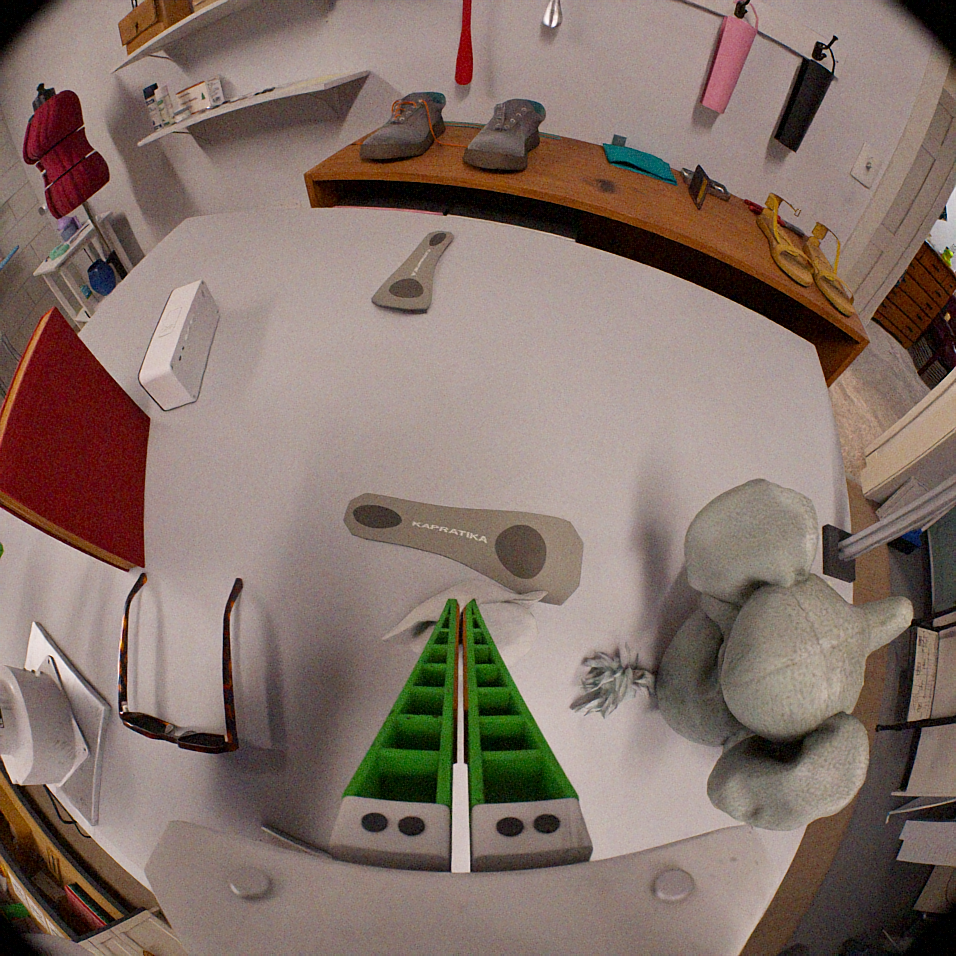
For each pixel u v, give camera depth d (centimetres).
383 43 50.8
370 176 54.8
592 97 56.3
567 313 45.7
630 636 30.6
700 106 47.9
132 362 42.4
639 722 27.4
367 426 38.2
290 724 26.5
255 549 32.7
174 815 20.5
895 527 23.6
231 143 79.7
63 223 84.8
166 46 35.1
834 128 32.6
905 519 22.3
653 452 38.0
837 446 40.0
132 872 14.9
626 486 36.3
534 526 34.0
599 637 30.6
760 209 60.2
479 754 6.9
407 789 6.8
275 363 41.5
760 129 45.2
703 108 48.0
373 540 33.3
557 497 35.7
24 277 104.2
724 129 50.2
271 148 82.7
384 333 43.4
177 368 34.7
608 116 59.6
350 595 31.5
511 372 41.4
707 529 22.0
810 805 9.0
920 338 197.8
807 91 26.8
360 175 54.9
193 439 37.2
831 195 48.0
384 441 37.5
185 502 34.1
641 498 35.9
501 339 43.4
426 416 38.8
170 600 29.9
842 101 24.9
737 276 81.9
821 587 14.9
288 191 98.5
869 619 15.0
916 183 55.7
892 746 74.6
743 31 22.6
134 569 30.8
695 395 41.4
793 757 12.1
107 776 20.3
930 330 159.8
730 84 36.1
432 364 41.5
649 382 41.8
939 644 79.1
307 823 22.7
